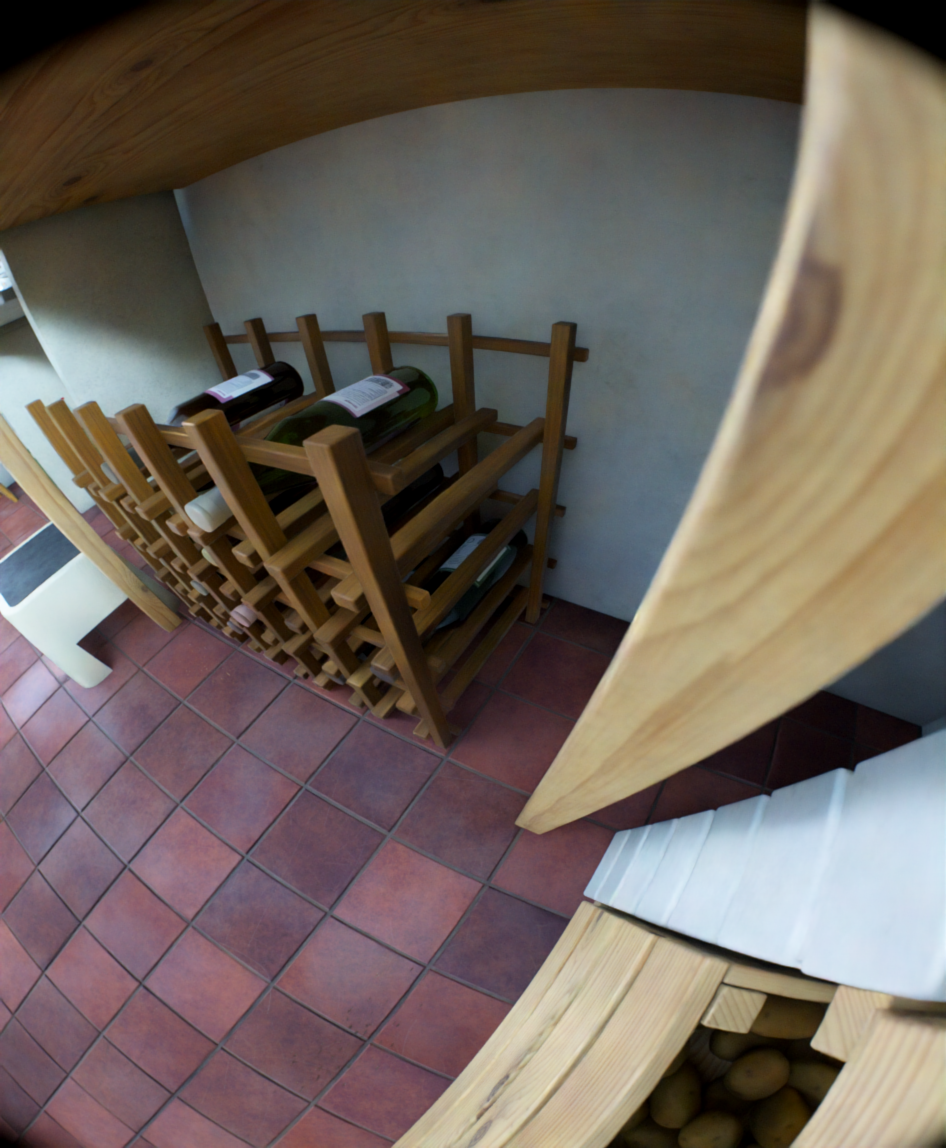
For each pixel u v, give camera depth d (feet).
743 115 0.478
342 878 1.619
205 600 2.128
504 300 1.325
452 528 1.728
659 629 0.258
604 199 0.878
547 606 2.478
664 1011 0.424
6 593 1.837
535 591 2.284
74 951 1.182
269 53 0.264
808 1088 0.536
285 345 1.930
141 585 2.245
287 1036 1.078
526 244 1.106
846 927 0.312
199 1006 1.121
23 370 2.444
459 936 1.446
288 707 2.215
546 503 1.746
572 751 0.530
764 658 0.231
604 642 2.454
